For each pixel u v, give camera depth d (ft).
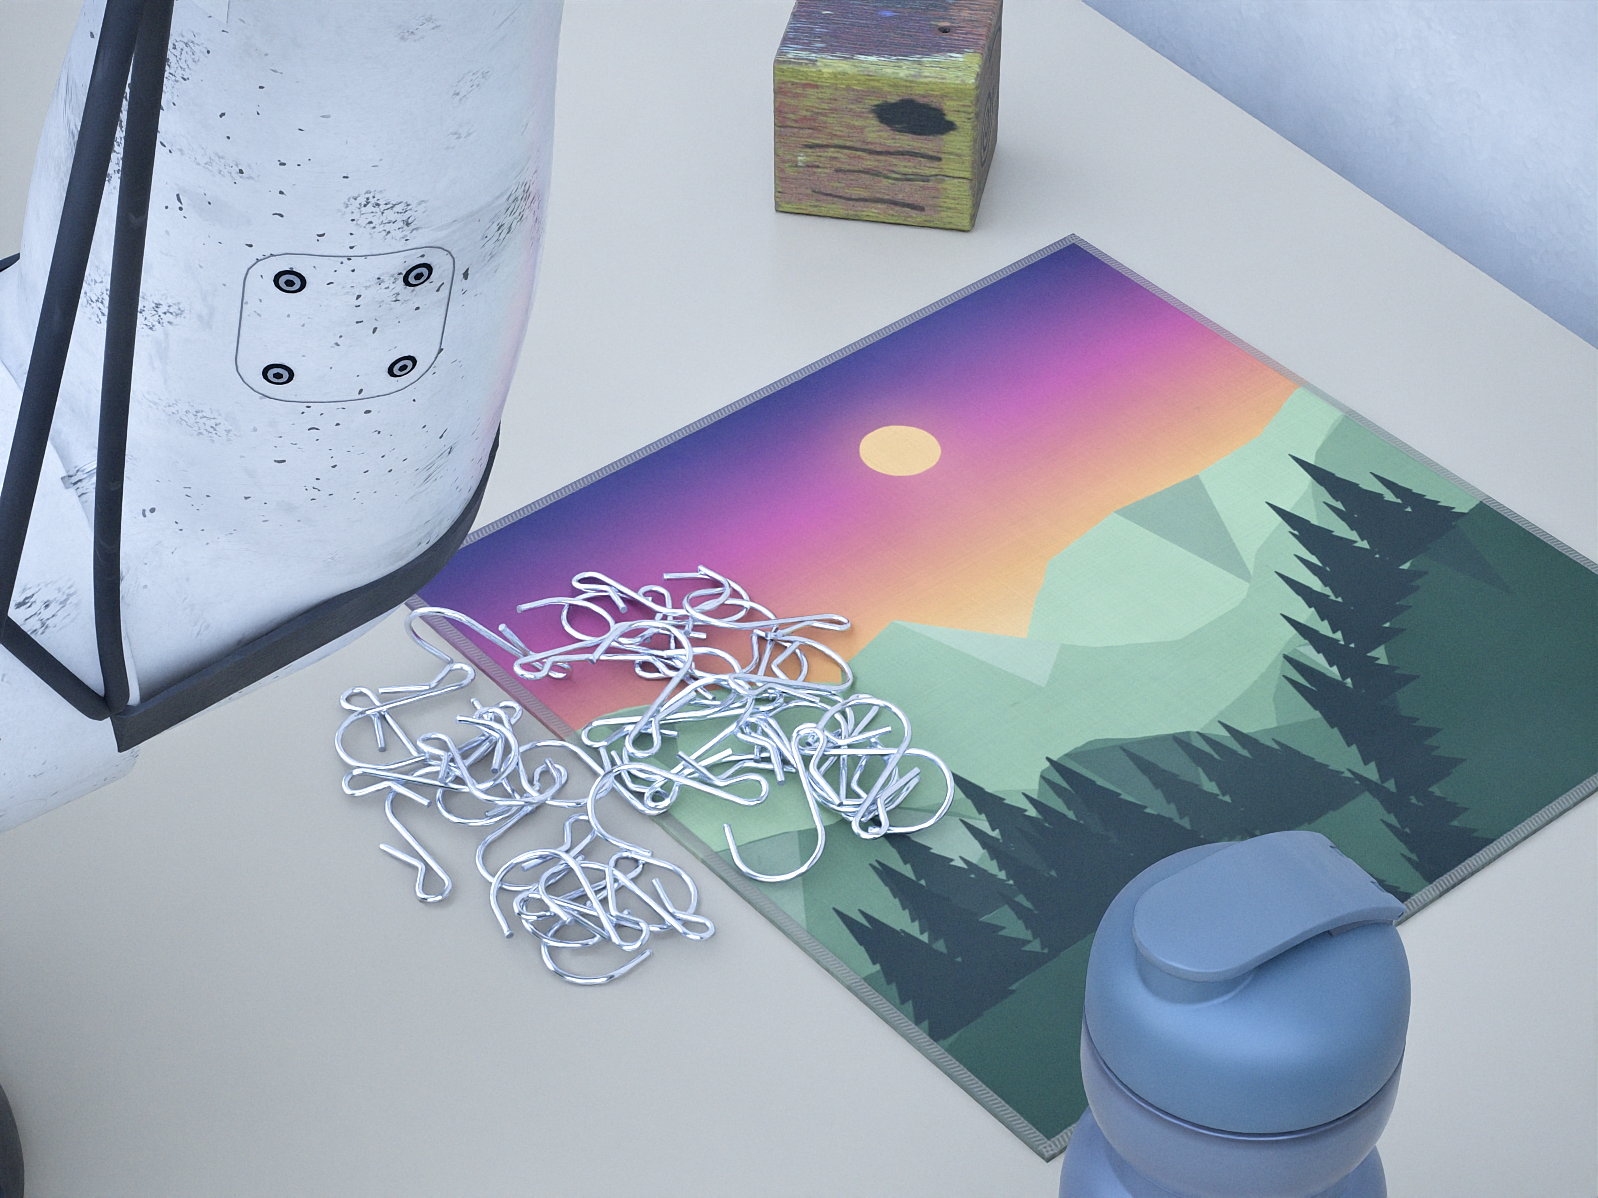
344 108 2.318
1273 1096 2.308
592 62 4.572
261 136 2.346
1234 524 3.814
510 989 3.288
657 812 3.454
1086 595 3.721
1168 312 4.122
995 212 4.299
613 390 4.017
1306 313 4.132
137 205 2.154
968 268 4.205
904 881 3.388
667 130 4.444
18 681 2.648
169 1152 3.133
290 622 2.797
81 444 2.678
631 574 3.749
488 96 2.372
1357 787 3.490
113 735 2.743
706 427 3.950
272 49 2.277
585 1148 3.136
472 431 2.731
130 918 3.361
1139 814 3.460
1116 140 4.424
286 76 2.295
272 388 2.544
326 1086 3.194
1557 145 4.210
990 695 3.597
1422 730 3.555
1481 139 4.324
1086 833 3.439
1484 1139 3.143
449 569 3.756
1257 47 4.635
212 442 2.603
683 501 3.846
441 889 3.390
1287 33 4.569
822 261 4.217
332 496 2.675
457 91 2.341
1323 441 3.928
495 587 3.733
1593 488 3.873
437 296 2.516
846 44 4.180
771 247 4.241
